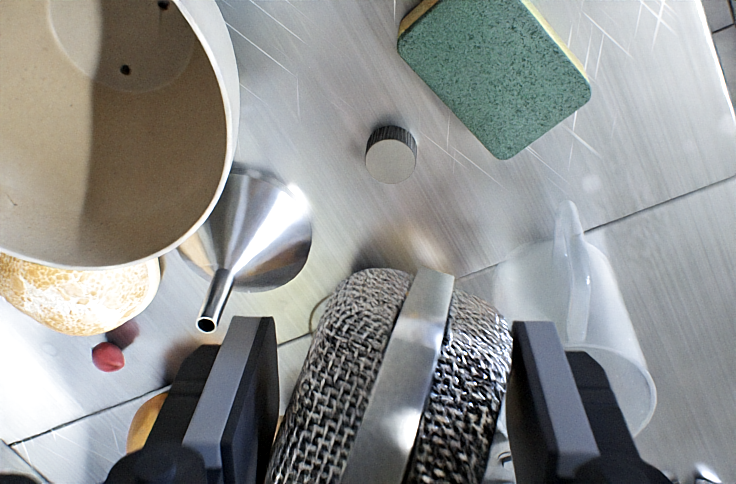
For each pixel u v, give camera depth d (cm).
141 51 46.0
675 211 49.5
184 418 11.6
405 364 11.1
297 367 60.3
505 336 12.3
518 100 42.7
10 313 59.8
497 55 41.4
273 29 45.0
